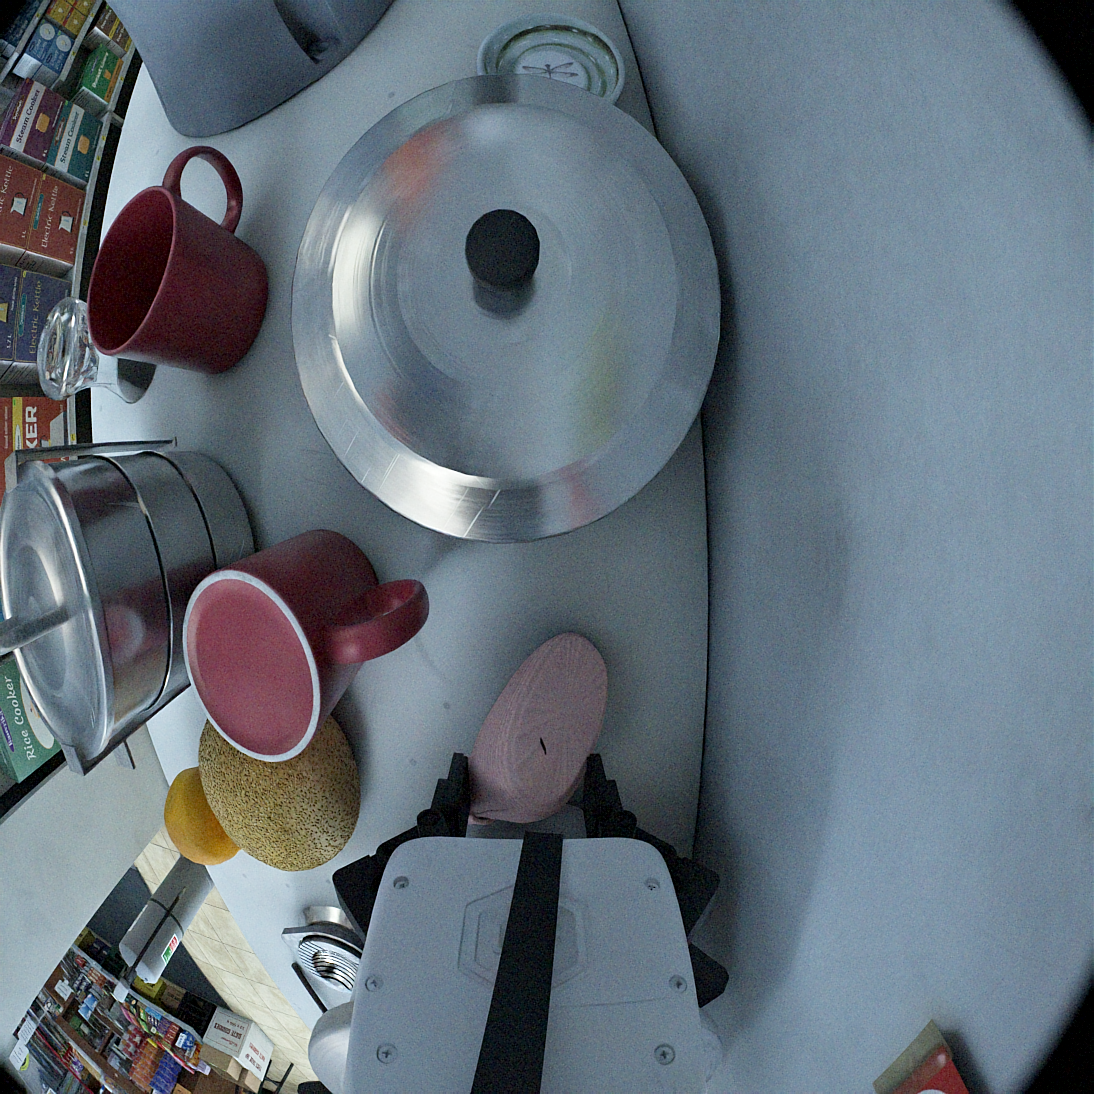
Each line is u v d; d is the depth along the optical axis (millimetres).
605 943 95
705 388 176
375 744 274
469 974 87
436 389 173
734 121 132
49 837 583
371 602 229
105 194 831
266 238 216
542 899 108
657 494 249
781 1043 127
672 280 166
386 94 200
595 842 134
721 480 231
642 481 183
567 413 176
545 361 172
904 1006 59
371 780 279
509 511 184
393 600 237
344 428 177
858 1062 68
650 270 165
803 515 154
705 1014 141
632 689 269
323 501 246
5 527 101
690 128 171
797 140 99
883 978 75
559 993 81
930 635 85
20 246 472
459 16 187
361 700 268
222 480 226
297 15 144
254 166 204
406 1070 60
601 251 164
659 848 150
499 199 160
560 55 189
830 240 103
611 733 274
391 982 82
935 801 75
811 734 152
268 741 169
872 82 54
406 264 164
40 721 673
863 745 116
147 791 1127
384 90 199
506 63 189
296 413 237
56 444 123
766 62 94
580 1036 69
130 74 668
